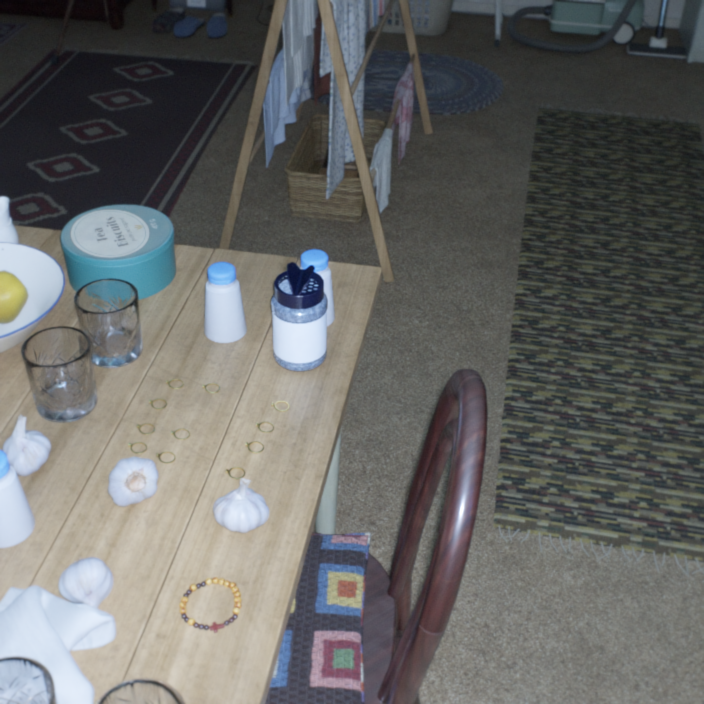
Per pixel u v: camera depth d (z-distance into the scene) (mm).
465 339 2696
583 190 3389
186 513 1152
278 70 2764
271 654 1000
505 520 2161
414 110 3893
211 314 1396
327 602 1384
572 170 3508
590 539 2124
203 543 1116
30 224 3128
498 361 2620
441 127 3783
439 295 2864
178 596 1056
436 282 2919
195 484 1190
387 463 2301
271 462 1223
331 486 1776
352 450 2334
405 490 2232
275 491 1183
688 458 2329
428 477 1297
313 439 1258
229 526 1106
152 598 1053
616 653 1896
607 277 2952
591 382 2550
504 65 4306
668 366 2611
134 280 1474
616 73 4260
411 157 3573
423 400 2486
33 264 1465
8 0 4572
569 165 3538
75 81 4054
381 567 1465
